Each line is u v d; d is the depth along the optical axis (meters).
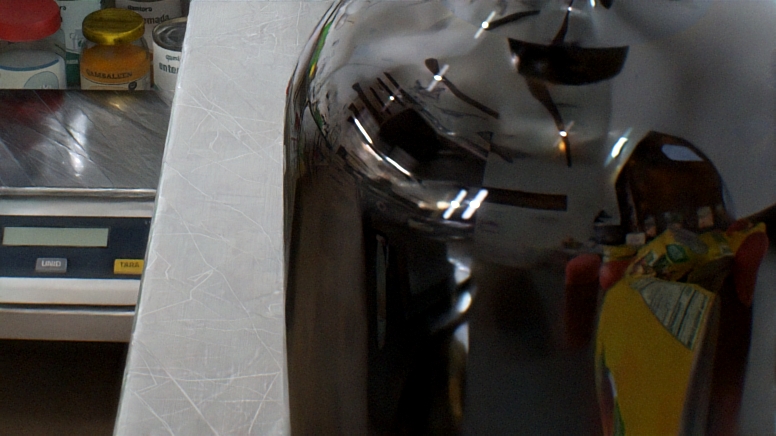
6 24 2.057
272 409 0.524
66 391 2.042
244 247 0.596
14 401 2.029
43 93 2.035
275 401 0.527
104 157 1.915
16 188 1.869
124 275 1.809
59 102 2.017
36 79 2.077
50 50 2.147
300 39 0.720
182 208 0.616
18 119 1.986
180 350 0.549
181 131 0.660
